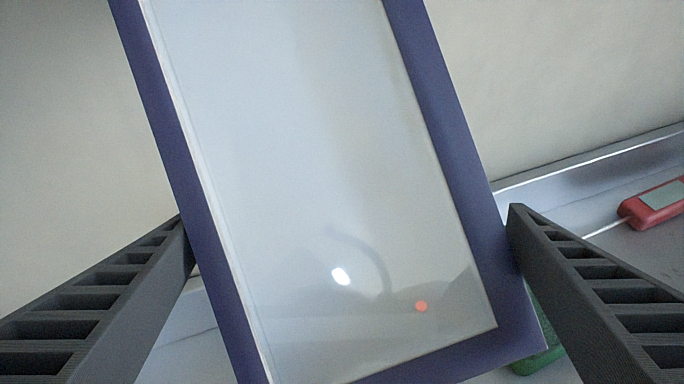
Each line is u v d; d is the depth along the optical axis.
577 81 0.340
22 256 0.255
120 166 0.242
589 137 0.395
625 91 0.372
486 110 0.323
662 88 0.389
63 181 0.236
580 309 0.101
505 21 0.278
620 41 0.330
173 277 0.126
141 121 0.231
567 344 0.108
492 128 0.338
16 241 0.248
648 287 0.103
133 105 0.224
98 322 0.096
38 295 0.277
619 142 0.411
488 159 0.360
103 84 0.212
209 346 0.333
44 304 0.102
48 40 0.192
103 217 0.259
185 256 0.135
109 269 0.114
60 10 0.187
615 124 0.397
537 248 0.125
